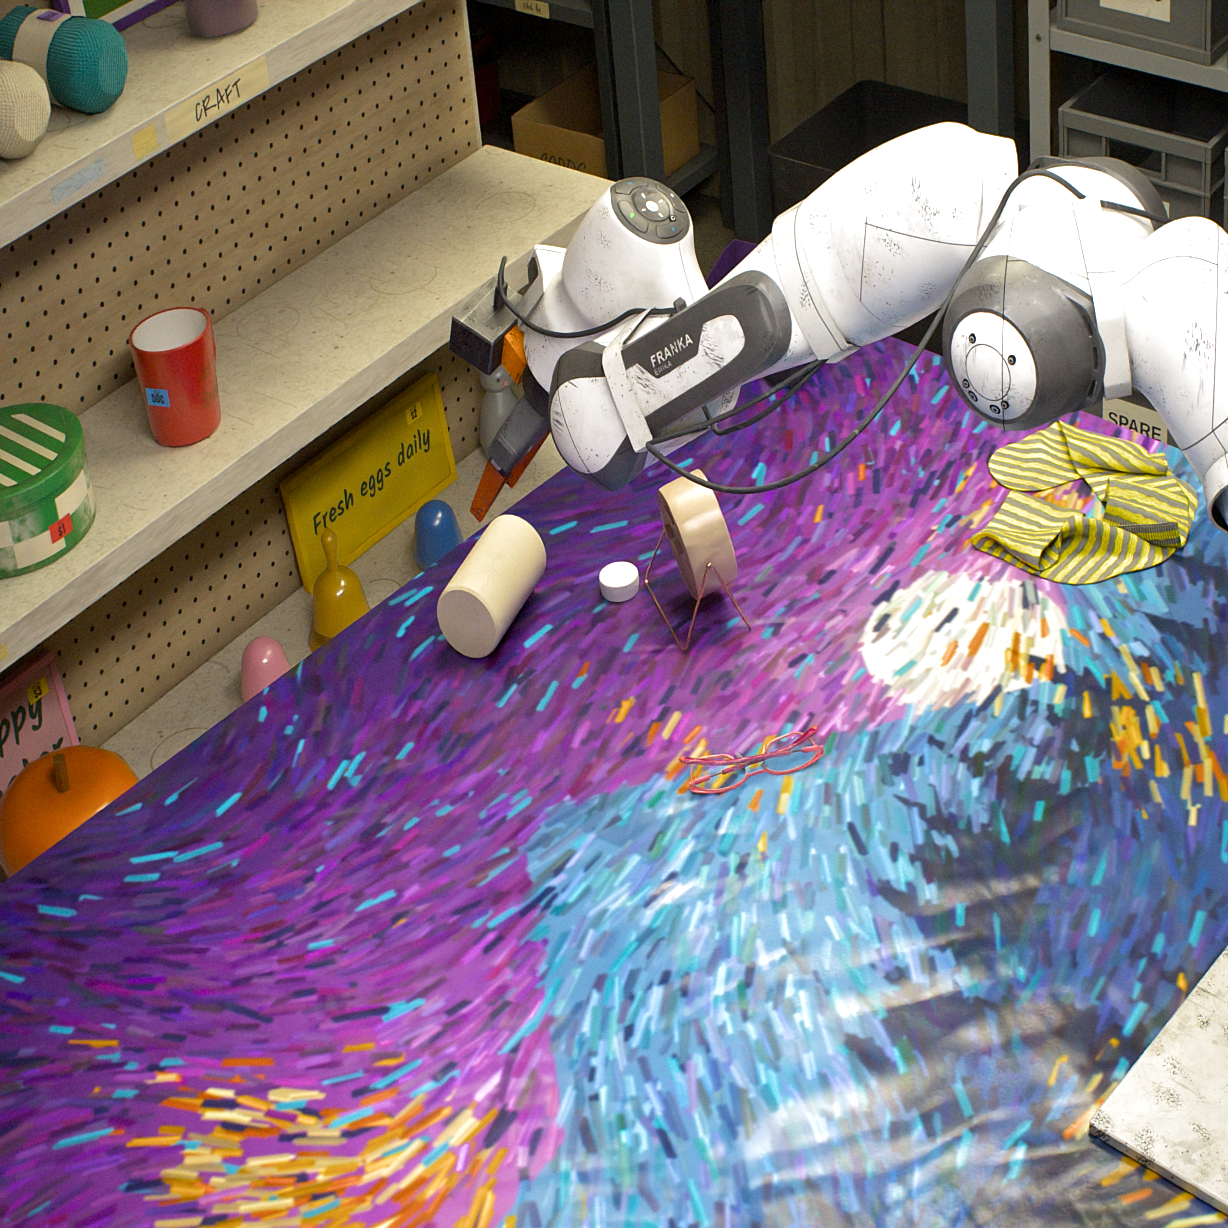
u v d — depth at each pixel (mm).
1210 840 1920
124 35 2336
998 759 2036
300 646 2712
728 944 1888
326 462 2782
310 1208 1705
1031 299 1464
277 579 2781
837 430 2504
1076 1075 1729
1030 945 1846
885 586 2264
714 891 1941
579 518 2420
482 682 2210
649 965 1878
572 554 2368
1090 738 2045
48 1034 1882
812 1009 1818
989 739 2060
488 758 2116
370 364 2476
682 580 2310
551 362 1873
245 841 2057
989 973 1827
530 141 4468
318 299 2612
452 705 2186
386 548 2860
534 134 4452
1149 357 1470
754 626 2235
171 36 2315
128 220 2459
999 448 2437
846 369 2606
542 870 1985
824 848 1968
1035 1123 1696
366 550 2856
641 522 2401
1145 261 1466
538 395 1921
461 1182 1712
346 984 1896
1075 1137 1680
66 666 2533
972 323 1483
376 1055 1827
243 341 2552
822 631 2216
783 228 1638
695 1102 1752
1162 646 2139
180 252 2532
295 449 2412
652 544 2366
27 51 2161
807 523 2367
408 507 2906
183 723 2615
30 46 2159
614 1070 1788
